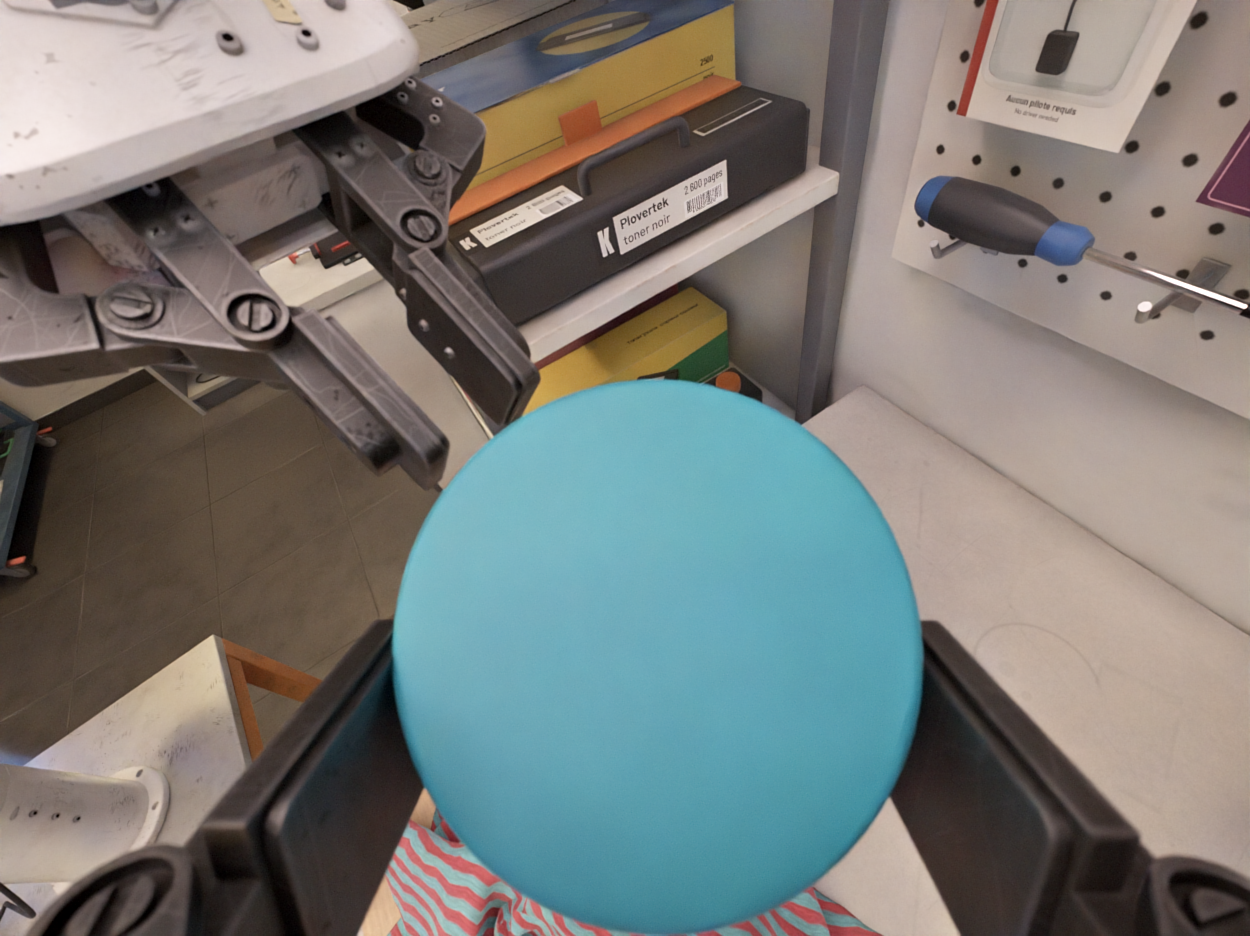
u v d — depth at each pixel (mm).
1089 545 415
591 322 360
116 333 102
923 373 484
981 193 302
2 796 482
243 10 106
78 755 665
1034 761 60
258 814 56
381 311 1206
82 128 90
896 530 452
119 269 128
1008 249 301
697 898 68
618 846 71
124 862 53
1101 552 410
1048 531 427
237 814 55
